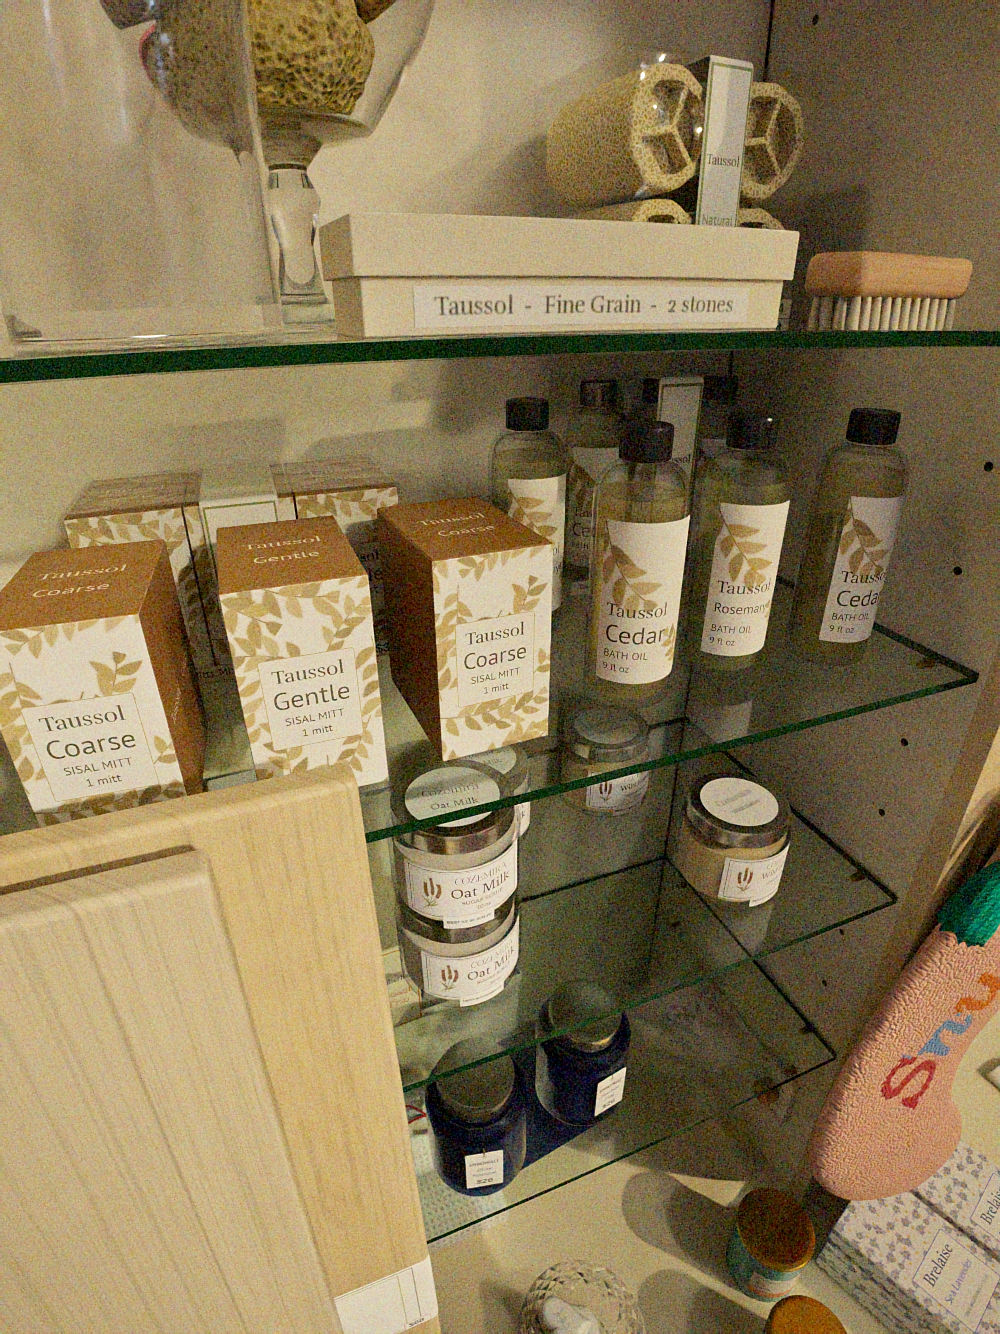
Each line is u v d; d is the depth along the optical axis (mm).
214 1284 294
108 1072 235
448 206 511
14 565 510
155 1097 246
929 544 498
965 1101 888
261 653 320
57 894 214
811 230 541
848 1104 594
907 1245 685
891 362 499
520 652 380
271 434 537
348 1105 328
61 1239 254
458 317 262
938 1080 629
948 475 475
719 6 514
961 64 409
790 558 632
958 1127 684
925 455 488
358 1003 306
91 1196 252
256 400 522
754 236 292
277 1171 282
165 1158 258
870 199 488
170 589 367
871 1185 654
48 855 232
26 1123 230
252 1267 299
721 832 545
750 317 311
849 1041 665
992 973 573
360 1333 405
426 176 497
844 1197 670
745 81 411
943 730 514
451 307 259
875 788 585
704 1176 820
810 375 571
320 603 320
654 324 294
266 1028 293
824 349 553
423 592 360
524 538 365
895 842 575
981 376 440
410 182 495
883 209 480
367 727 358
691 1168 829
